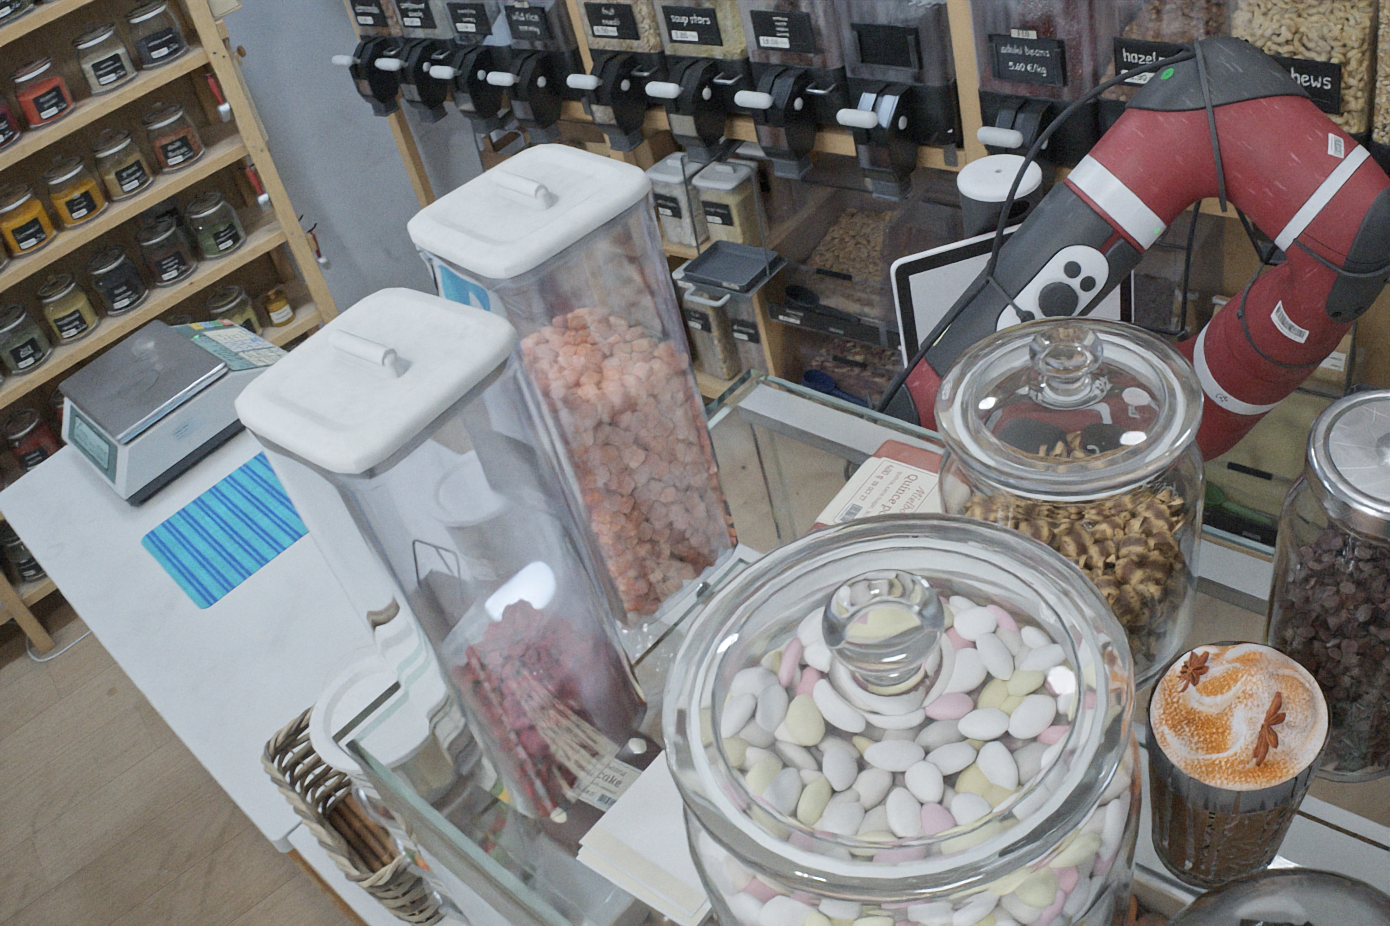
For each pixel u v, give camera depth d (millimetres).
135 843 2278
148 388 1892
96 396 1915
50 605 3024
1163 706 505
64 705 2679
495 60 2646
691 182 2621
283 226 2964
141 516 1825
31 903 2175
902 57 1925
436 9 2848
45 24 2693
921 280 1126
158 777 2427
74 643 2863
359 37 3011
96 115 2584
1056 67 1737
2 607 2786
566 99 2622
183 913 2108
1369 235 789
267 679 1458
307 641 1502
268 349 2061
